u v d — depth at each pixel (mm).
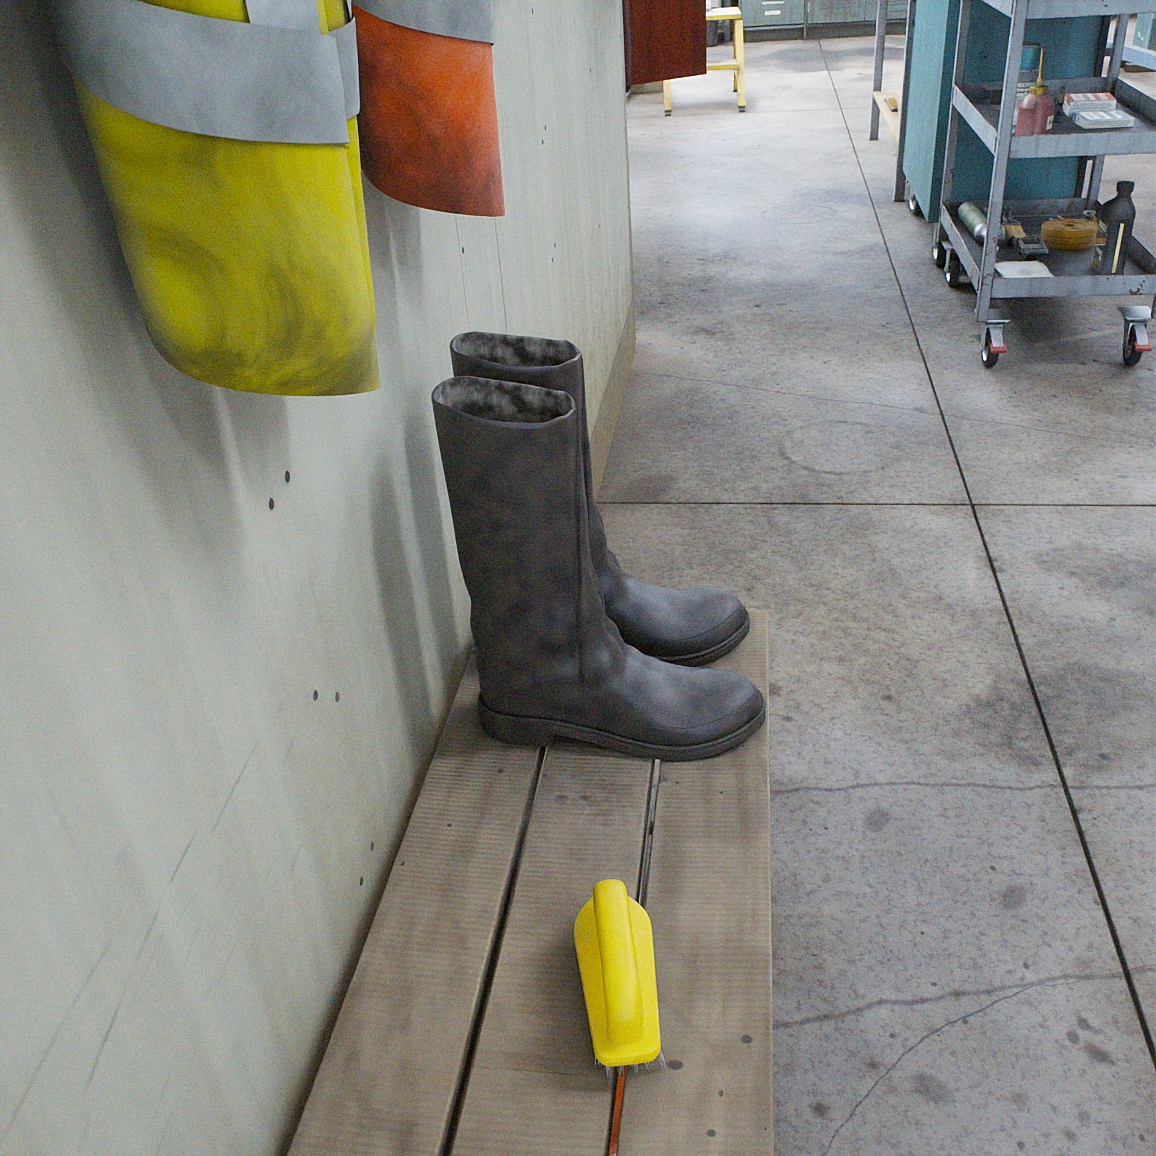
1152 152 2654
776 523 2357
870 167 5002
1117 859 1525
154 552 644
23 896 532
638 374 3105
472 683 1247
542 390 1021
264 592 792
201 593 701
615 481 2566
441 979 912
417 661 1161
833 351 3161
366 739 1009
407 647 1126
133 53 494
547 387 1076
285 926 837
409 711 1136
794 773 1707
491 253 1460
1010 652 1931
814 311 3451
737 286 3701
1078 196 3529
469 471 987
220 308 582
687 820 1047
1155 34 6479
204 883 710
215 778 723
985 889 1495
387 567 1060
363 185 979
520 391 1027
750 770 1100
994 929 1438
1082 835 1570
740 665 1245
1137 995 1345
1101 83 3275
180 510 673
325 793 912
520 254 1641
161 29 490
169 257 561
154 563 645
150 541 640
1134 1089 1243
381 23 846
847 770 1706
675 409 2888
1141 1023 1325
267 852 803
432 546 1209
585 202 2263
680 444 2710
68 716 565
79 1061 579
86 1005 584
